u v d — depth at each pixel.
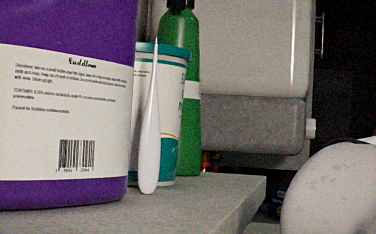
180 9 0.701
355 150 0.351
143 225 0.333
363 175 0.328
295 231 0.353
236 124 1.009
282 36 0.996
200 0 1.024
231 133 1.010
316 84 2.829
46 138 0.356
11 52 0.336
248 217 0.550
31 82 0.346
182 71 0.576
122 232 0.306
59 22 0.362
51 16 0.356
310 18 1.013
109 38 0.402
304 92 1.006
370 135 3.717
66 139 0.370
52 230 0.295
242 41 1.008
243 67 1.006
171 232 0.316
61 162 0.367
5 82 0.334
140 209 0.398
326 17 3.794
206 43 1.019
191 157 0.710
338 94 2.808
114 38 0.407
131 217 0.360
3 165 0.334
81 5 0.377
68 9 0.367
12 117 0.337
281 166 1.492
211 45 1.017
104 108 0.400
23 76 0.342
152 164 0.485
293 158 1.487
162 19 0.727
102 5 0.394
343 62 3.765
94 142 0.392
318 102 2.824
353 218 0.321
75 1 0.372
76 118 0.377
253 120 1.004
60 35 0.363
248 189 0.586
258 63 1.002
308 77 1.012
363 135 3.725
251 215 0.583
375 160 0.331
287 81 0.992
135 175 0.546
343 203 0.329
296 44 0.995
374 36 3.734
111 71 0.405
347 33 3.766
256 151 1.008
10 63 0.336
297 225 0.352
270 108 0.999
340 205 0.330
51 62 0.357
